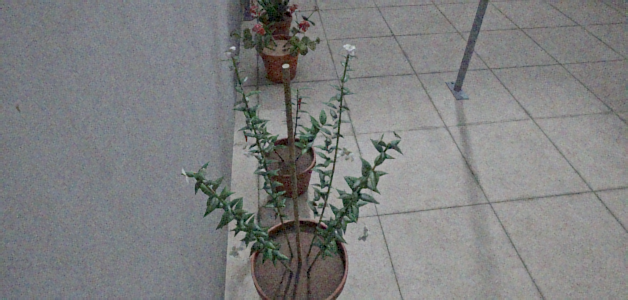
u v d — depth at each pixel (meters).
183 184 0.692
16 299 0.253
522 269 1.036
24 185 0.272
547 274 1.024
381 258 1.064
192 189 0.754
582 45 1.969
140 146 0.501
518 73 1.768
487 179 1.280
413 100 1.612
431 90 1.666
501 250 1.080
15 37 0.275
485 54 1.898
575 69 1.795
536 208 1.189
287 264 0.861
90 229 0.357
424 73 1.768
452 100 1.612
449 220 1.158
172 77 0.679
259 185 1.265
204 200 0.851
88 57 0.381
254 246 0.632
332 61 1.849
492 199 1.217
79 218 0.340
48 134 0.305
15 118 0.268
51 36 0.320
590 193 1.232
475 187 1.255
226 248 1.069
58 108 0.322
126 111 0.465
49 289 0.289
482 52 1.913
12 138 0.264
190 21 0.860
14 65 0.272
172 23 0.707
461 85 1.632
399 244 1.097
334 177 1.291
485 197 1.223
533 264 1.046
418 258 1.063
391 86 1.689
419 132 1.460
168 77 0.655
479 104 1.591
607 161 1.340
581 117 1.525
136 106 0.499
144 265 0.478
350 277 1.023
